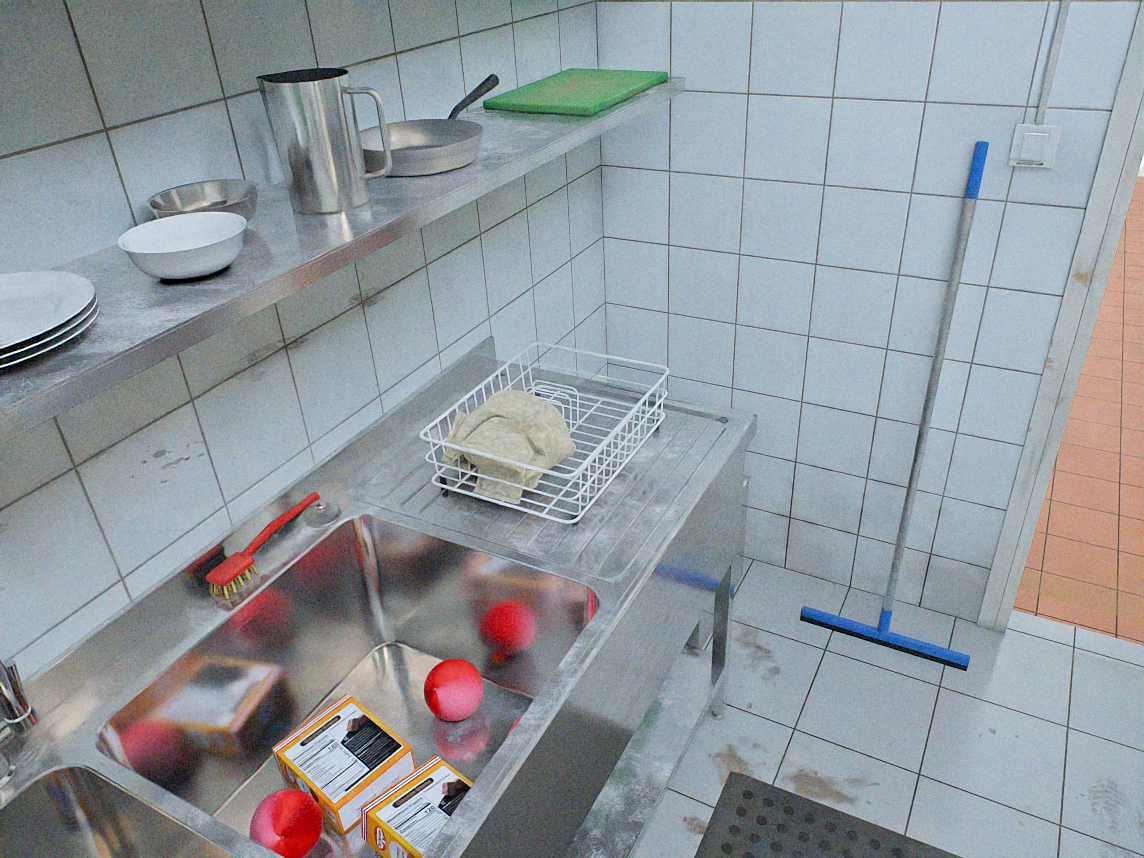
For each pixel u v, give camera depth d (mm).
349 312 1600
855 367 2281
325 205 1225
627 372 2646
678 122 2191
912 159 1971
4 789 1104
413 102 1632
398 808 1302
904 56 1879
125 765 1230
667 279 2424
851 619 2520
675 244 2360
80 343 897
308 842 1290
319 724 1469
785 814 1995
